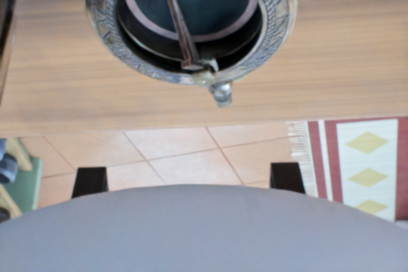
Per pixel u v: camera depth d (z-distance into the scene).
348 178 2.141
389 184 2.164
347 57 0.224
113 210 0.080
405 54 0.222
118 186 2.218
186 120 0.253
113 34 0.192
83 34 0.218
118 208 0.080
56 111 0.251
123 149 2.047
